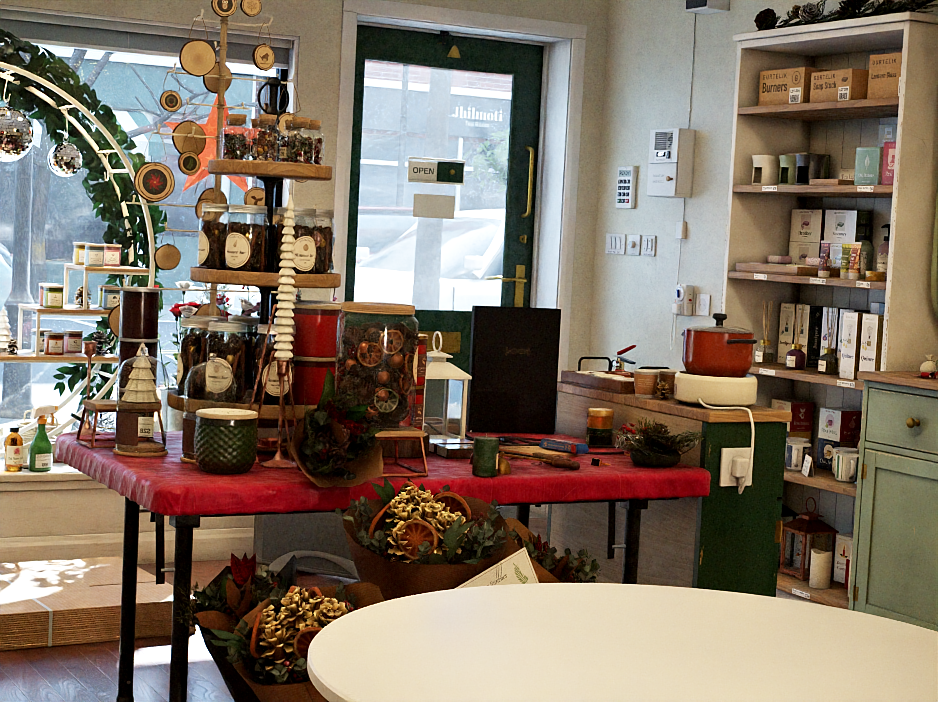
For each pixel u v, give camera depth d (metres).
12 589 4.942
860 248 5.416
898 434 4.964
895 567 4.980
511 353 4.034
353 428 3.137
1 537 5.673
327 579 5.798
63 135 6.039
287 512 3.170
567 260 7.247
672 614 2.178
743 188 5.830
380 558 2.858
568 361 7.313
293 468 3.288
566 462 3.454
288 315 3.275
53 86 5.743
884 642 2.082
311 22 6.612
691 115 6.706
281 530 5.875
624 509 3.900
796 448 5.673
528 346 4.043
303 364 3.454
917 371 5.207
